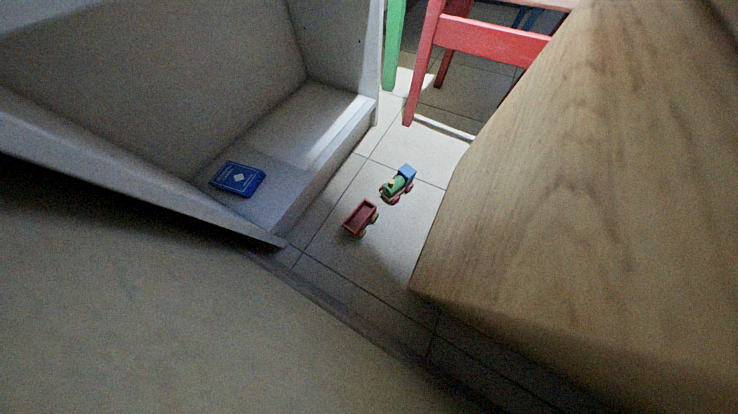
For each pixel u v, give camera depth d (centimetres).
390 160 46.8
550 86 15.2
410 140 49.8
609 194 6.6
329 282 33.8
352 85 44.3
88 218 14.0
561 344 7.1
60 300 7.3
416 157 47.0
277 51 38.6
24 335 5.7
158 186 14.1
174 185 18.7
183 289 12.3
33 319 6.2
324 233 38.2
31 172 15.8
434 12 29.6
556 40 19.0
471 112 54.5
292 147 37.6
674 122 5.7
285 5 36.0
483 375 27.4
